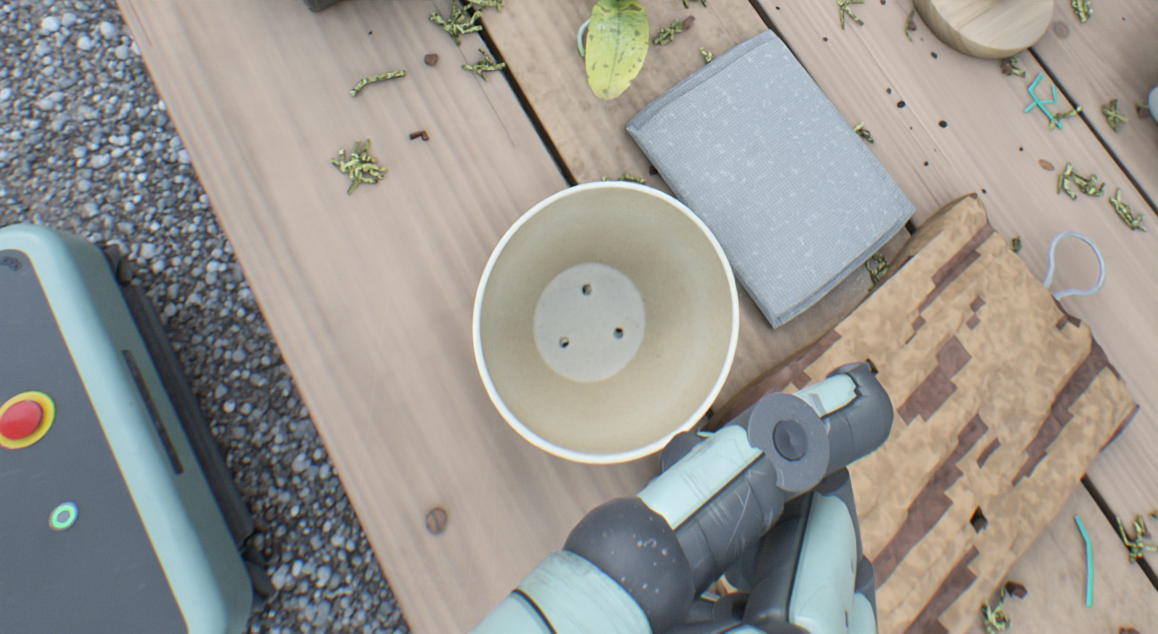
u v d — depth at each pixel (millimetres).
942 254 397
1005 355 383
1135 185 471
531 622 112
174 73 363
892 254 412
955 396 369
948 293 390
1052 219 443
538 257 344
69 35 1141
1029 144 460
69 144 1085
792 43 449
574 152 394
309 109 371
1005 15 471
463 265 360
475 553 318
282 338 331
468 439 333
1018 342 388
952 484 354
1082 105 481
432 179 372
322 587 959
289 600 945
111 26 1157
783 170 400
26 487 734
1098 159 467
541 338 350
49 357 777
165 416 838
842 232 395
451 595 310
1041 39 494
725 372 301
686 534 129
